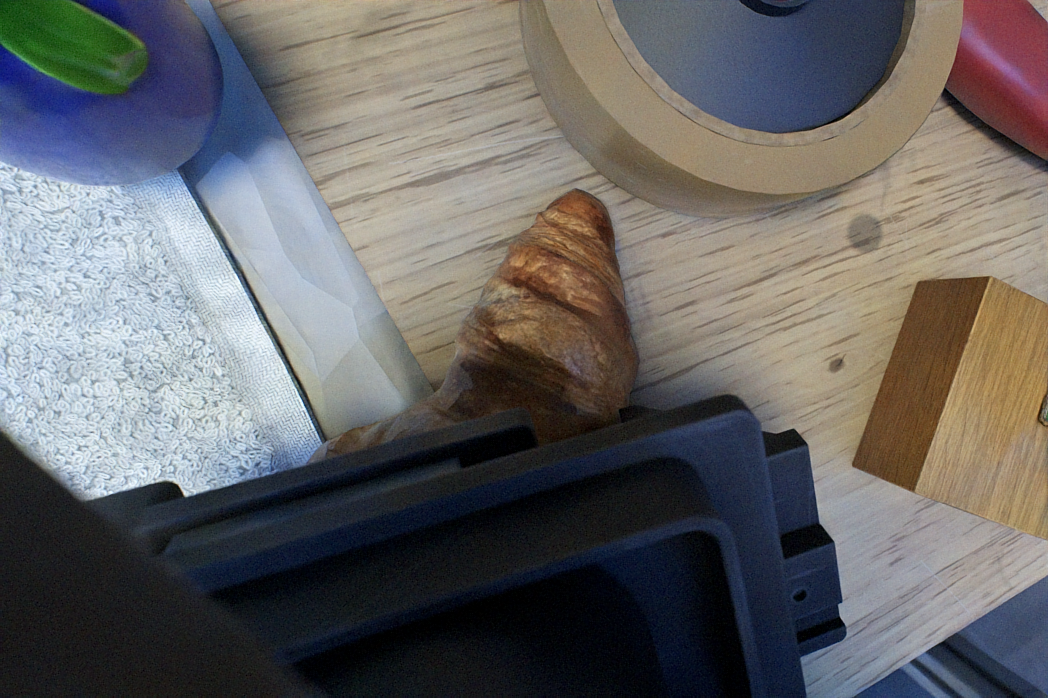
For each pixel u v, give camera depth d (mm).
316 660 93
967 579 269
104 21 123
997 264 265
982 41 223
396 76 197
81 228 173
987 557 271
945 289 236
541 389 175
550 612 100
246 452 187
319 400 195
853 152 185
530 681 87
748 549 129
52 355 173
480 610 97
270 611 95
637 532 100
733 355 234
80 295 174
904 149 250
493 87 205
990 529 271
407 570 99
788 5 170
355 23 193
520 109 208
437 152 202
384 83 196
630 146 172
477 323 181
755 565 131
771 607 135
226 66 184
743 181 175
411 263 201
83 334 174
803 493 160
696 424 117
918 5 188
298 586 99
